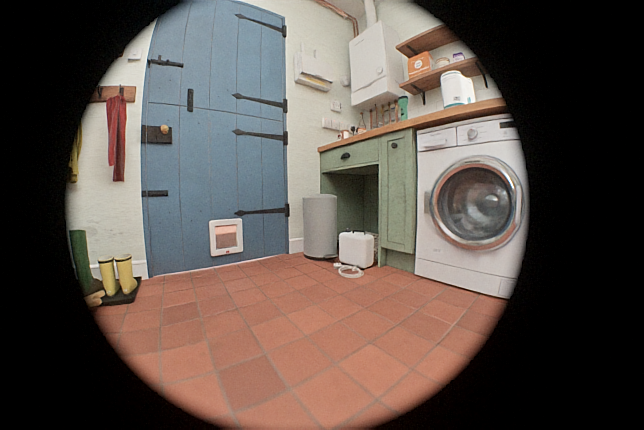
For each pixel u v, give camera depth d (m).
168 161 1.204
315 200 1.478
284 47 1.591
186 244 1.280
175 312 0.817
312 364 0.557
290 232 1.695
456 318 0.709
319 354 0.598
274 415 0.393
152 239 1.172
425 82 1.396
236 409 0.403
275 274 1.267
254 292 1.026
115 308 0.786
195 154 1.288
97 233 1.006
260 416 0.389
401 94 1.654
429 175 1.062
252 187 1.504
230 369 0.534
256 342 0.656
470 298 0.840
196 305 0.886
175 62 1.170
